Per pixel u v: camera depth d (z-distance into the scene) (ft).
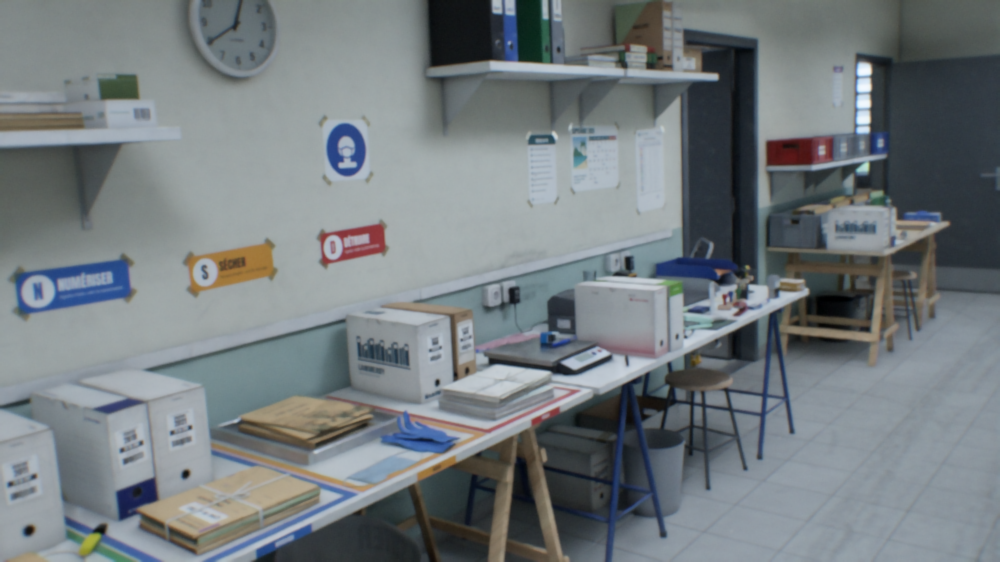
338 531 9.071
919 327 21.826
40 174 7.277
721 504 12.306
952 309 23.893
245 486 6.789
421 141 10.808
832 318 20.509
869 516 11.723
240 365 8.930
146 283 8.075
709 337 11.770
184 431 7.032
